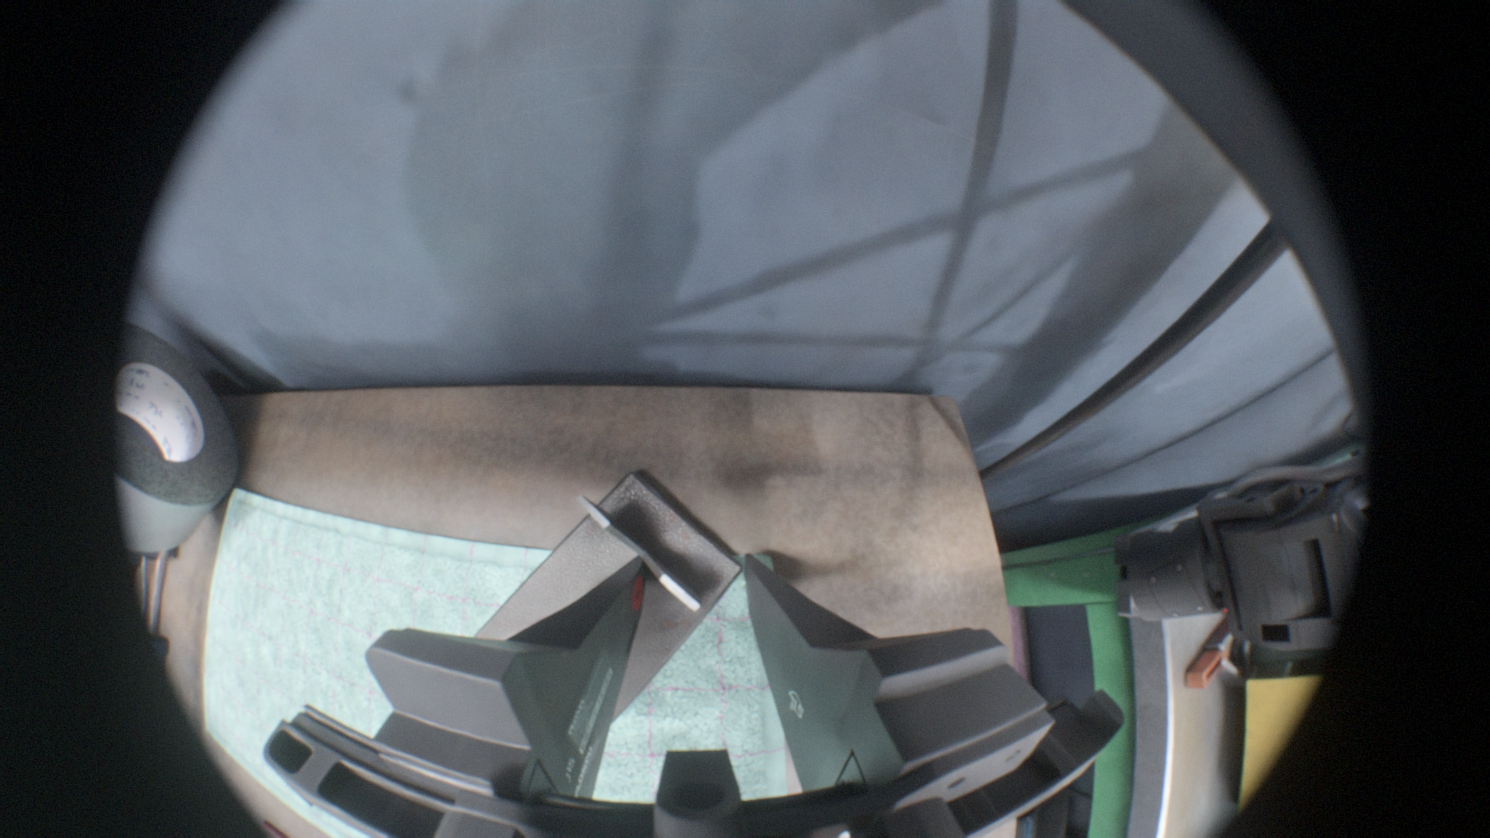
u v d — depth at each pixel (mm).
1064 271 104
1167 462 401
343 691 69
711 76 57
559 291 116
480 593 105
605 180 80
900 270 114
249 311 74
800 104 64
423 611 97
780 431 157
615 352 154
